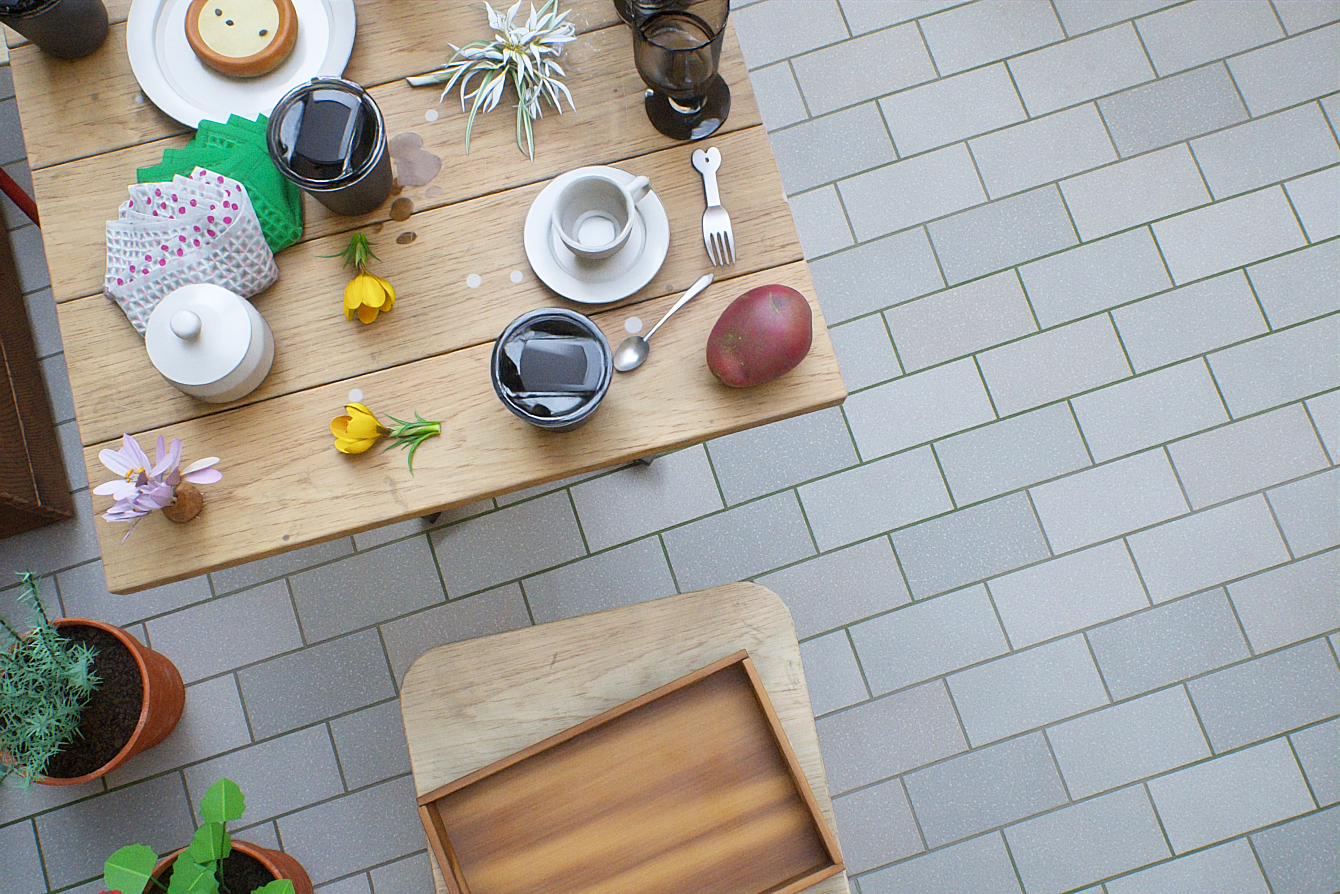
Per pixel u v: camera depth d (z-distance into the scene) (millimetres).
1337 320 1718
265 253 943
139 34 1003
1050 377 1707
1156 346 1714
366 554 1670
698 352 963
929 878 1580
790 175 1771
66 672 1309
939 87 1794
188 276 933
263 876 1434
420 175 994
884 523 1670
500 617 1651
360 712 1629
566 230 954
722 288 973
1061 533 1664
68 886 1591
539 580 1661
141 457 883
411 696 1180
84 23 977
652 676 1181
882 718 1619
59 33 967
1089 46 1804
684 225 984
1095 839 1587
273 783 1613
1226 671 1626
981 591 1650
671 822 1146
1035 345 1716
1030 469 1682
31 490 1562
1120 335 1718
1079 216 1753
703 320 968
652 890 1135
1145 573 1652
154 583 941
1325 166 1762
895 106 1789
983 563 1658
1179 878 1576
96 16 989
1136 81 1792
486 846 1144
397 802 1606
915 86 1795
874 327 1724
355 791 1609
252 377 919
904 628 1642
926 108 1788
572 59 1014
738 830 1144
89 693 1474
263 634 1651
